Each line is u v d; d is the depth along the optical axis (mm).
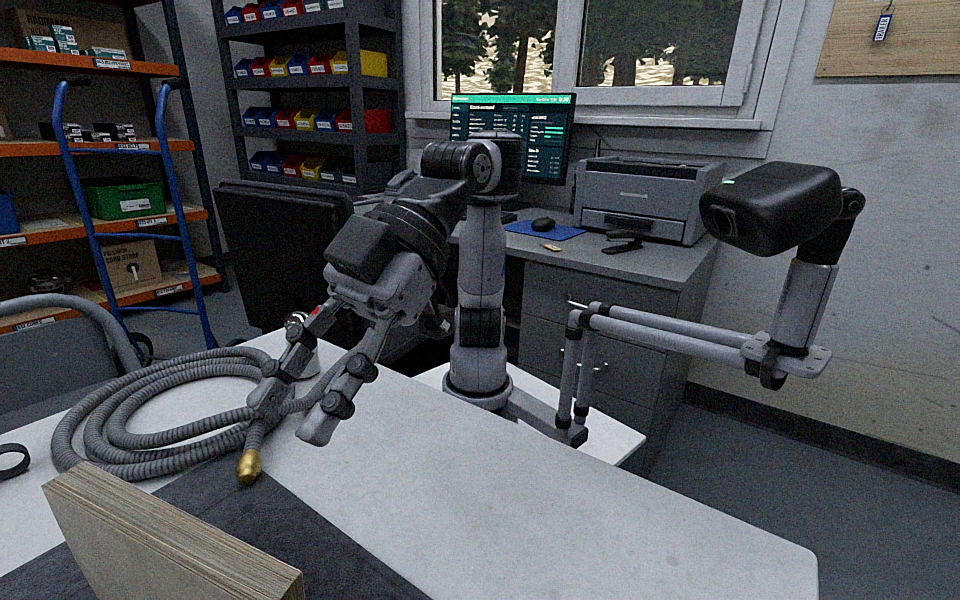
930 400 1389
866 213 1343
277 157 2540
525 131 1680
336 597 309
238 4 2658
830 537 1248
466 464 437
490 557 345
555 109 1597
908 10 1165
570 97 1557
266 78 2218
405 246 288
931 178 1244
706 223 379
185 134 2871
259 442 426
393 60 2070
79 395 1757
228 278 3041
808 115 1351
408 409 517
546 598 317
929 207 1263
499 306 698
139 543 225
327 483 409
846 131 1314
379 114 2128
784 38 1321
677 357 1312
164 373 549
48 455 432
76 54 2068
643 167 1282
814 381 1552
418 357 2074
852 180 1339
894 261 1340
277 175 2432
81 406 482
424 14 1975
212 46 2881
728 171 1510
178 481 401
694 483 1421
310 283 1094
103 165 2567
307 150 2700
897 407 1441
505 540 359
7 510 372
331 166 2308
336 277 294
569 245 1270
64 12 2293
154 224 2391
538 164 1681
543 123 1633
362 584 318
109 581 268
